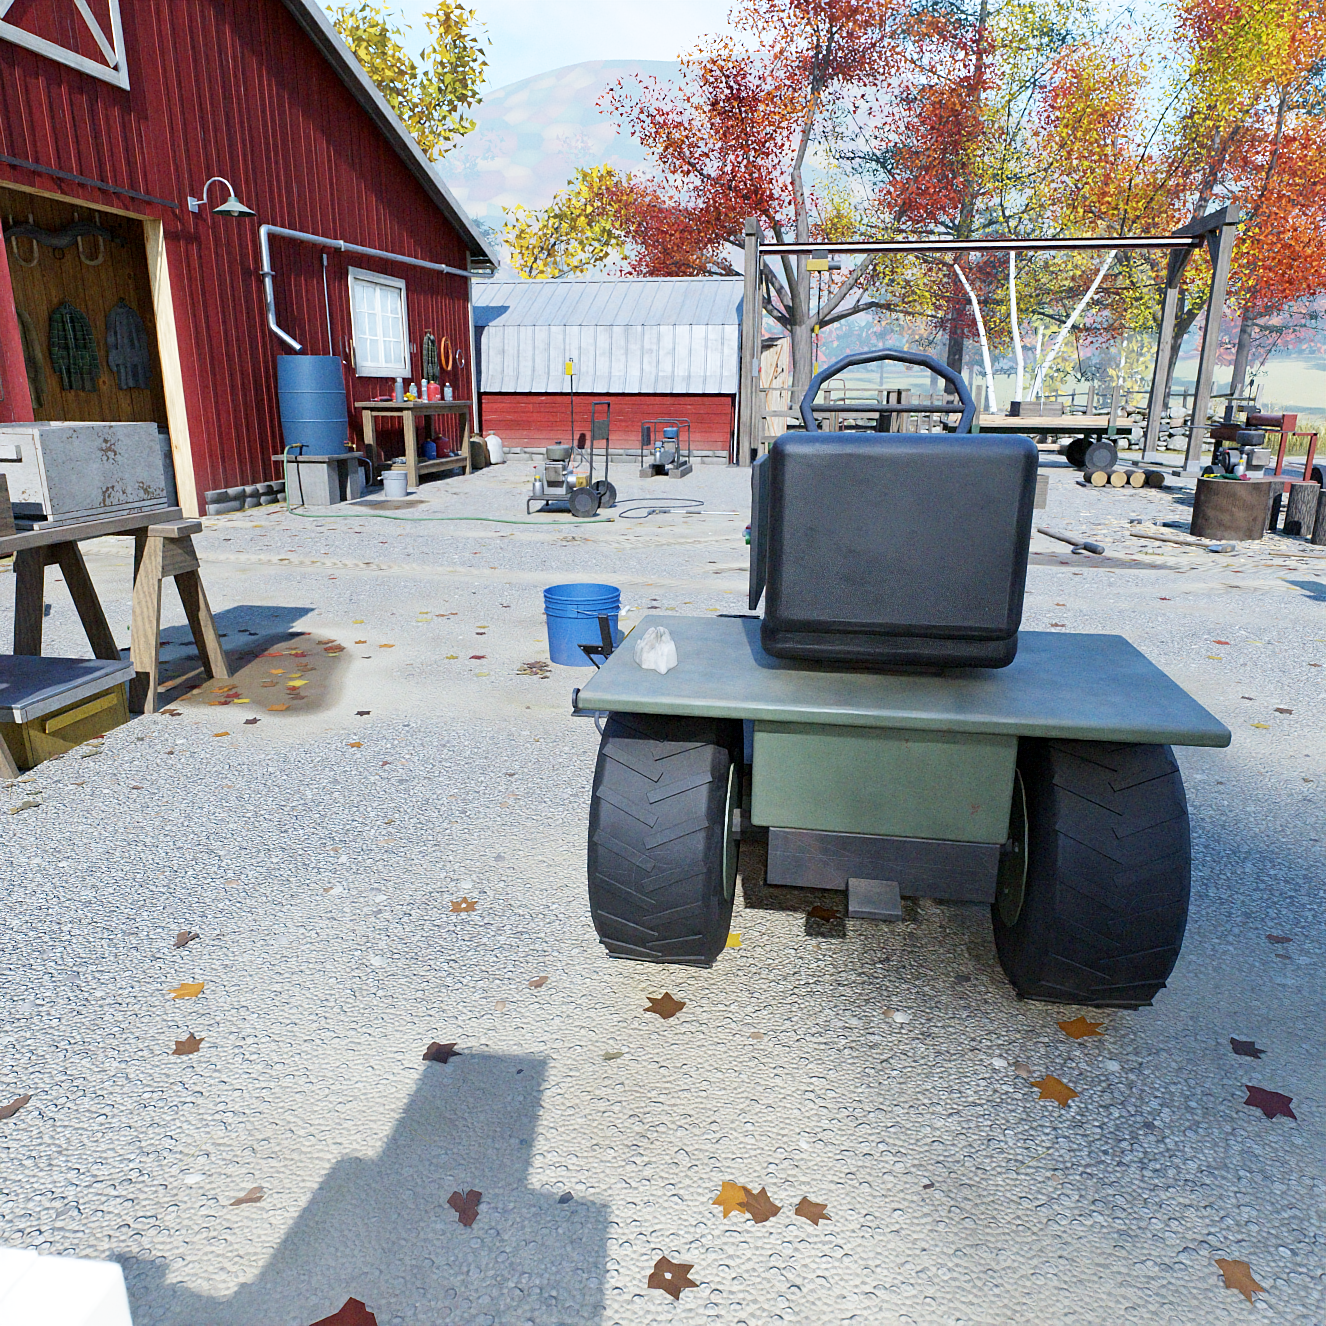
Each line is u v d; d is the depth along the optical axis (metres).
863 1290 1.165
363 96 10.114
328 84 9.579
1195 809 2.512
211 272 7.970
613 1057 1.567
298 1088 1.496
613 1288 1.166
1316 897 2.078
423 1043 1.600
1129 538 7.122
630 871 1.591
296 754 2.853
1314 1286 1.174
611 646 1.779
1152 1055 1.581
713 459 13.781
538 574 5.624
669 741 1.635
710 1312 1.137
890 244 12.930
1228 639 4.236
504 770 2.742
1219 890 2.104
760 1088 1.501
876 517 1.406
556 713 3.225
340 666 3.752
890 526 1.406
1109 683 1.555
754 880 2.136
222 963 1.818
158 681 3.549
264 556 6.168
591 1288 1.166
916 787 1.505
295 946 1.875
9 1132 1.404
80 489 2.916
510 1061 1.558
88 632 3.589
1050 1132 1.415
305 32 9.171
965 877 1.532
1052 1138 1.404
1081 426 12.633
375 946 1.876
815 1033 1.630
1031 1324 1.124
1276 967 1.824
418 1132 1.409
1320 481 8.554
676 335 13.752
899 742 1.491
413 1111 1.449
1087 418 12.613
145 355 8.268
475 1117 1.438
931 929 1.946
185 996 1.715
